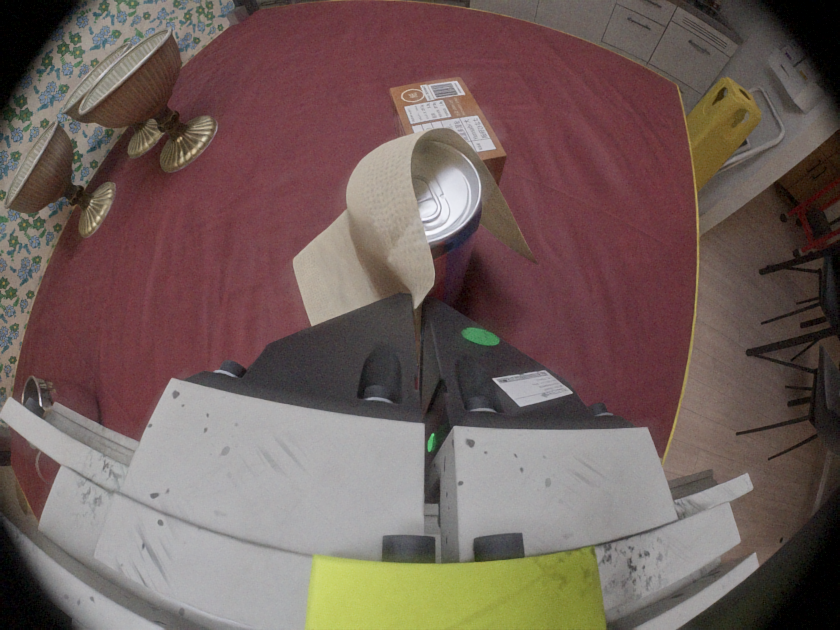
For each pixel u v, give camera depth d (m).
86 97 0.170
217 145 0.321
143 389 0.247
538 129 0.299
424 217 0.115
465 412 0.050
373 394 0.051
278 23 0.415
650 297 0.247
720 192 0.896
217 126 0.332
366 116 0.312
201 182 0.306
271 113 0.327
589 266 0.257
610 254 0.259
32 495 0.203
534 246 0.263
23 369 0.262
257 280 0.268
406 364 0.062
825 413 0.488
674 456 0.985
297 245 0.274
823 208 0.920
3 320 0.226
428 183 0.119
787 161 0.514
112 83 0.198
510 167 0.285
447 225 0.115
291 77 0.347
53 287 0.294
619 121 0.304
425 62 0.338
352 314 0.080
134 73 0.162
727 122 0.390
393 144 0.104
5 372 0.236
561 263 0.259
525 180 0.281
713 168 0.514
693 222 0.266
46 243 0.296
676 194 0.275
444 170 0.122
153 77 0.187
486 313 0.251
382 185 0.099
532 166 0.285
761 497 0.853
